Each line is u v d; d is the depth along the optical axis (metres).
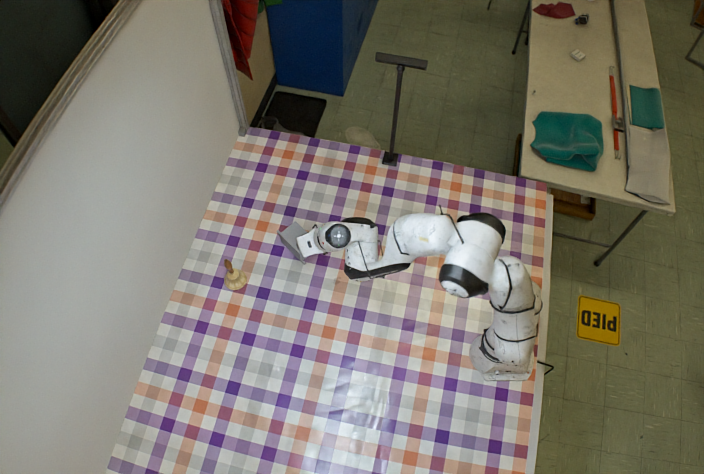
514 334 1.321
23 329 1.032
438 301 1.805
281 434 1.576
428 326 1.759
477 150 3.254
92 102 1.134
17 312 1.004
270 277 1.843
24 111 1.432
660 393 2.488
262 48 3.096
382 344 1.727
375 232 1.494
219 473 1.511
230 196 2.010
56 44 1.494
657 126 2.397
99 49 1.067
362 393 1.645
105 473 1.494
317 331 1.747
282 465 1.529
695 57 3.809
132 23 1.214
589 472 2.303
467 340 1.735
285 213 1.975
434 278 1.848
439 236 1.199
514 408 1.620
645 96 2.522
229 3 2.176
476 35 3.810
